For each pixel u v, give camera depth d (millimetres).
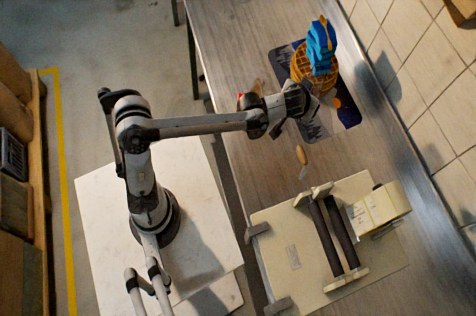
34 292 1425
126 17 2380
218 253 916
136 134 473
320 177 1017
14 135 1730
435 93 916
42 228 1631
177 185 989
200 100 2140
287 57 1199
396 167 1049
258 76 1158
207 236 933
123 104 515
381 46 1090
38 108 1900
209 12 1264
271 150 1043
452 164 912
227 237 936
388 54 1065
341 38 1250
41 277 1509
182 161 1022
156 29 2355
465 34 805
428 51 909
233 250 922
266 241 909
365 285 880
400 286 901
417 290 900
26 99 1899
